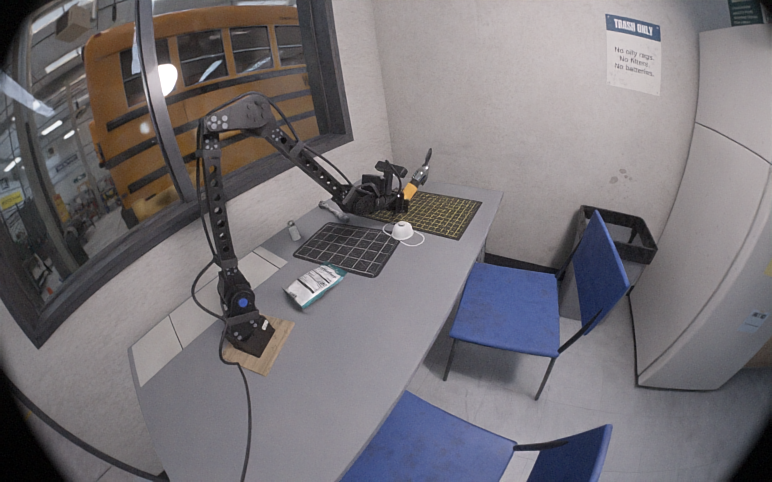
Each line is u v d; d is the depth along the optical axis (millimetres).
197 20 1603
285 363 469
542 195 1254
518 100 1074
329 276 666
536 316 784
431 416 551
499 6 853
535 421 746
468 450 445
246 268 789
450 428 511
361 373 447
